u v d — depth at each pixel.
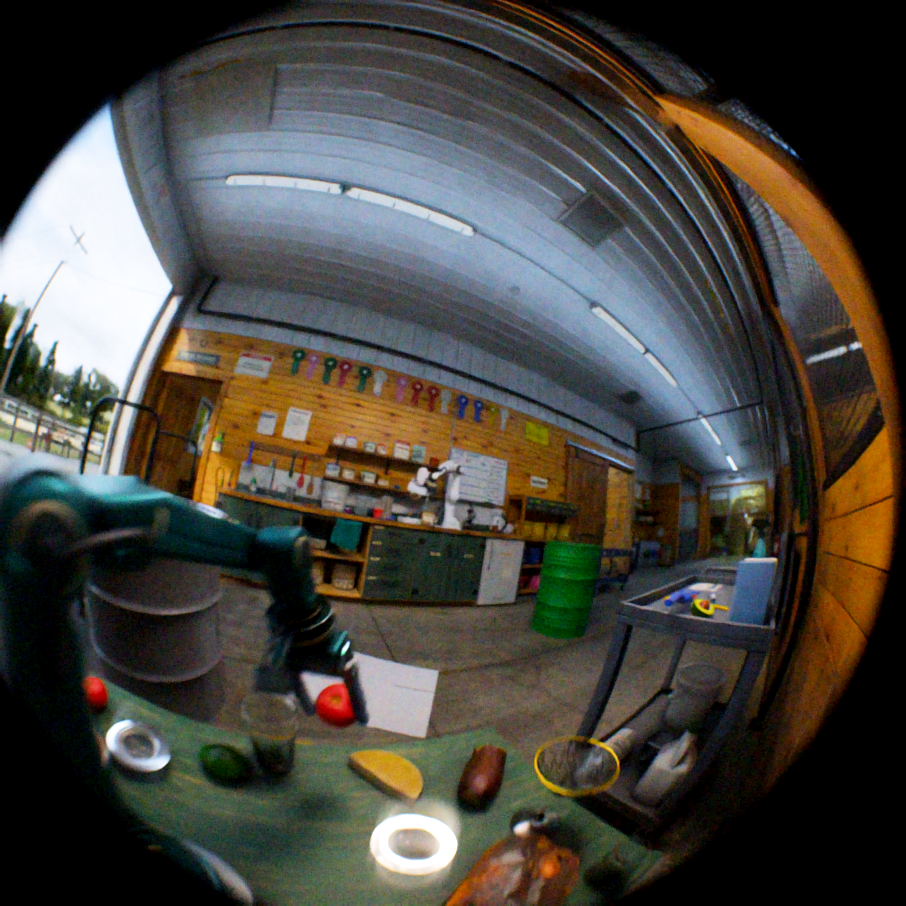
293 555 0.199
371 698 1.055
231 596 1.786
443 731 0.861
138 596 0.441
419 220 2.018
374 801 0.191
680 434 5.295
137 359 2.026
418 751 0.331
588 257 2.013
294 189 1.578
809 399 0.364
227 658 0.995
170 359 2.408
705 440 5.117
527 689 1.230
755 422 3.303
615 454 5.115
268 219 1.894
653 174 0.775
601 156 0.917
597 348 3.420
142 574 0.467
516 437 4.097
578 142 0.878
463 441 3.748
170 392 2.659
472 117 0.902
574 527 4.284
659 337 2.698
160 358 2.343
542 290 2.679
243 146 0.927
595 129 0.698
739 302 1.418
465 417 3.809
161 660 0.439
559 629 2.040
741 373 2.397
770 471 4.763
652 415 4.824
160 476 2.735
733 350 2.120
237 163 1.091
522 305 3.016
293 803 0.144
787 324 0.403
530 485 4.086
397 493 3.325
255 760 0.204
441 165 1.400
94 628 0.318
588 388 4.574
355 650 1.557
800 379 0.412
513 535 3.129
